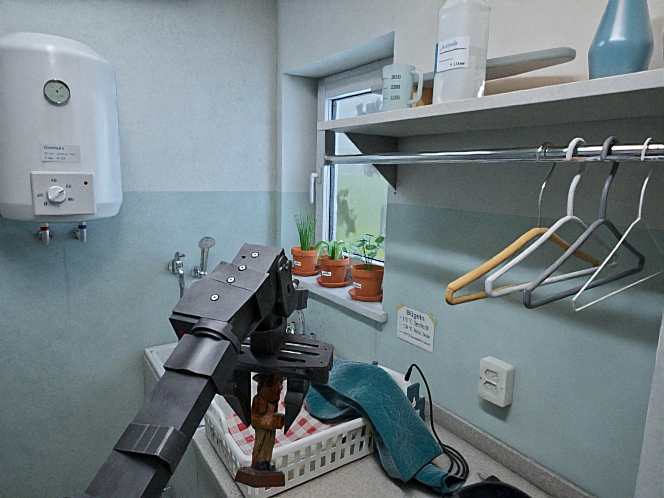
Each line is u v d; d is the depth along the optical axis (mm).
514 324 1006
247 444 1063
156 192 1664
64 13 1420
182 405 319
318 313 1726
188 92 1675
